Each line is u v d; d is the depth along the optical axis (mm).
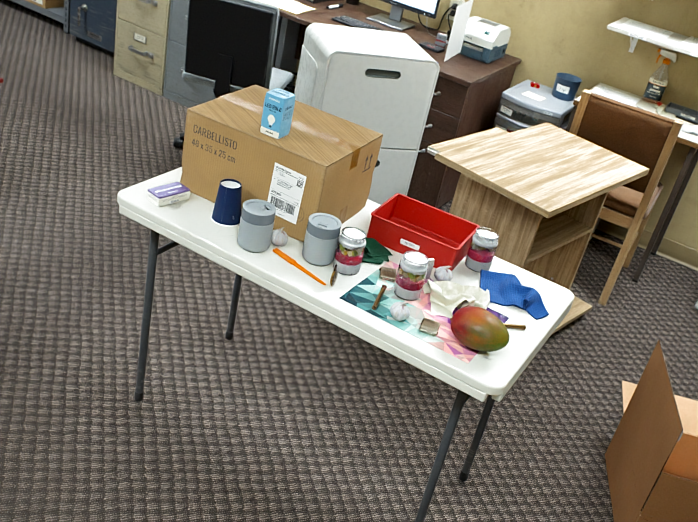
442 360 2016
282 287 2186
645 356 3625
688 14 4062
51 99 4660
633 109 3542
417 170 4326
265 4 3847
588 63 4374
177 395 2820
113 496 2411
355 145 2392
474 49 4318
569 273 3768
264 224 2217
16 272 3230
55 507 2341
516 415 3095
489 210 3290
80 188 3880
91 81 4997
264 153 2308
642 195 3885
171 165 4268
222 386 2903
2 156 3992
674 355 3680
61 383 2761
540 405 3177
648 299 4072
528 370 3356
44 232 3506
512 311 2276
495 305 2284
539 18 4421
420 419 2965
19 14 5741
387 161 3896
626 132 3591
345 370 3116
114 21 5260
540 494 2768
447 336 2107
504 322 2218
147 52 4961
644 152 3594
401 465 2749
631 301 4020
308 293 2151
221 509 2447
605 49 4308
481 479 2771
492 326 2021
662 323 3899
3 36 5328
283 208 2347
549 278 3844
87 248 3467
